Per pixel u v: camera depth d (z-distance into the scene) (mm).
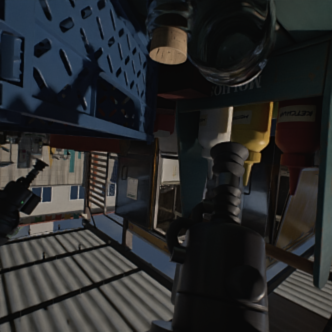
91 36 147
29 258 3839
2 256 3837
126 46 206
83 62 141
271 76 275
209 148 411
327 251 273
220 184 125
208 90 327
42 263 3665
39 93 107
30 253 3997
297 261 295
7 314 2485
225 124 396
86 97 148
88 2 140
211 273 87
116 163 6413
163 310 2693
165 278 3035
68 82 128
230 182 123
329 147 237
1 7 87
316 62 236
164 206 4230
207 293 83
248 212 2295
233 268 85
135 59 232
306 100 274
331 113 230
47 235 4721
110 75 179
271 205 2686
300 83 248
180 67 308
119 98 334
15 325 2341
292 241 3362
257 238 97
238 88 312
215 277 86
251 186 2282
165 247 3002
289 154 298
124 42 200
